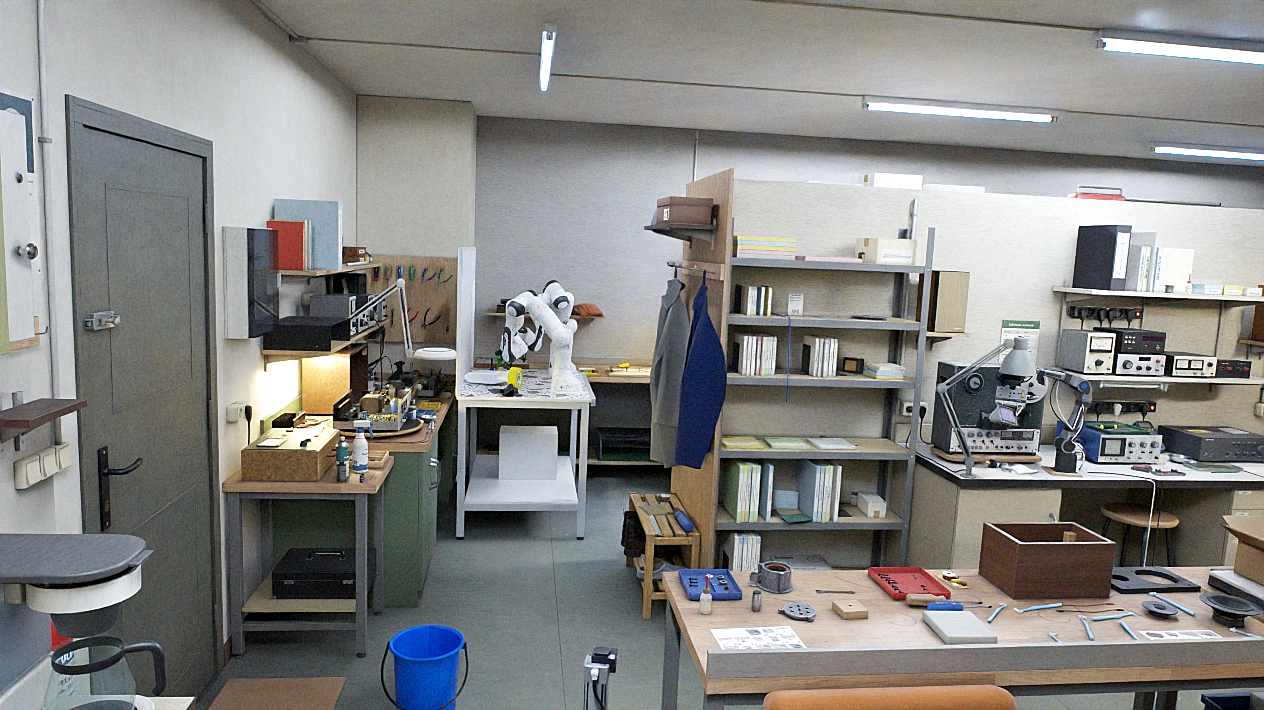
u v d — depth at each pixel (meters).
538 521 5.270
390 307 5.806
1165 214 4.350
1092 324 4.382
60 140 2.078
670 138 6.548
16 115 1.651
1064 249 4.307
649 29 3.649
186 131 2.850
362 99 5.623
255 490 3.306
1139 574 2.580
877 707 1.775
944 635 2.064
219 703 3.039
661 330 4.406
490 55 4.289
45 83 1.972
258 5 3.465
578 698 3.221
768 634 2.071
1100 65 3.905
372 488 3.361
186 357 2.912
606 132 6.482
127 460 2.491
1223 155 6.163
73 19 2.117
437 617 3.862
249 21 3.449
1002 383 3.775
